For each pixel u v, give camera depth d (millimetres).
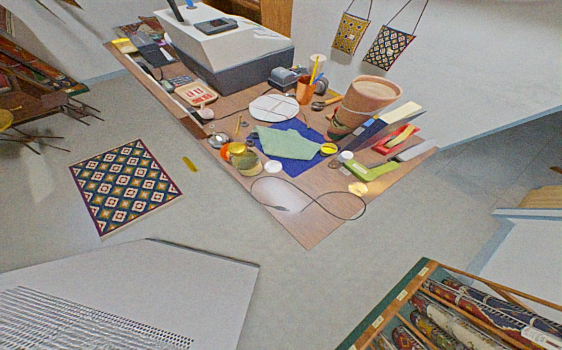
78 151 1444
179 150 1458
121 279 567
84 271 568
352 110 291
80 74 1790
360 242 1098
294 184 384
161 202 1220
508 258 945
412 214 1194
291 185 382
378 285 982
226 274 764
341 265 1032
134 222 1150
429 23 710
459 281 948
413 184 1312
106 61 1817
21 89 1389
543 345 504
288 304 935
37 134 1536
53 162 1387
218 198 1242
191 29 388
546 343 503
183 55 516
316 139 446
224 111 503
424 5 682
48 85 1642
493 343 570
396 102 1071
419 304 831
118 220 1153
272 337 867
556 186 1189
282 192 374
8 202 1214
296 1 1048
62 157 1412
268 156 417
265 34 452
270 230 1131
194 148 1470
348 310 924
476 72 718
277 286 976
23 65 1463
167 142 1501
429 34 734
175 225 1143
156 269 678
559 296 699
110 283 536
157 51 574
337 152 430
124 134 1544
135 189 1269
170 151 1452
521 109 704
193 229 1131
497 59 651
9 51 1346
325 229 335
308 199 366
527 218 1023
